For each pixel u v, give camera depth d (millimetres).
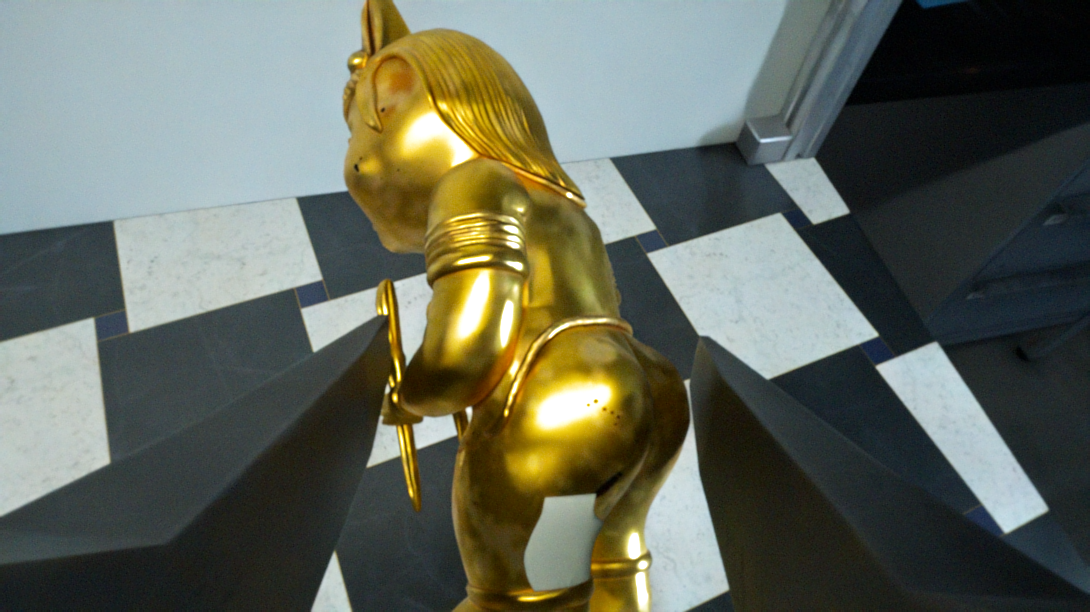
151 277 446
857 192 1340
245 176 467
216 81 404
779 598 80
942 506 70
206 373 411
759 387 94
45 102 388
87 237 459
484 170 97
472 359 89
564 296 99
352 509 373
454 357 90
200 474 67
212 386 407
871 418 433
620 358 91
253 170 464
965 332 1316
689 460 406
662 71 486
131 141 422
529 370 91
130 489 64
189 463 68
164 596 58
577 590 90
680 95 509
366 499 377
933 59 655
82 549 51
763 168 553
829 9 475
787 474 78
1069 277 1158
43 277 439
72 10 351
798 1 466
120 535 58
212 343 423
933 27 686
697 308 469
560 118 497
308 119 442
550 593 89
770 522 82
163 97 404
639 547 108
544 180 106
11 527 58
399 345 116
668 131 537
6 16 346
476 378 90
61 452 377
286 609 83
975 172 1070
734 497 93
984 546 64
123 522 60
